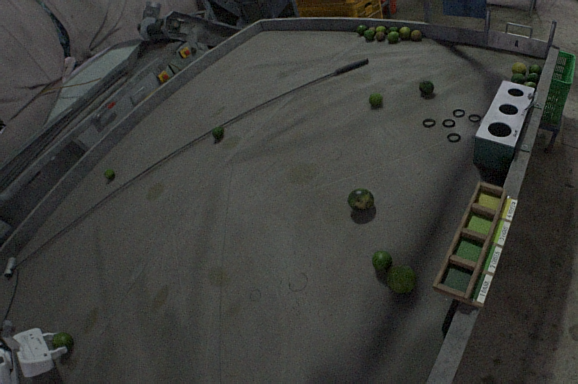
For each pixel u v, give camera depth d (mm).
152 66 1472
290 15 3166
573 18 3270
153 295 589
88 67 1672
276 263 650
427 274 638
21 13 962
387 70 1103
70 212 751
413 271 598
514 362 1166
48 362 379
